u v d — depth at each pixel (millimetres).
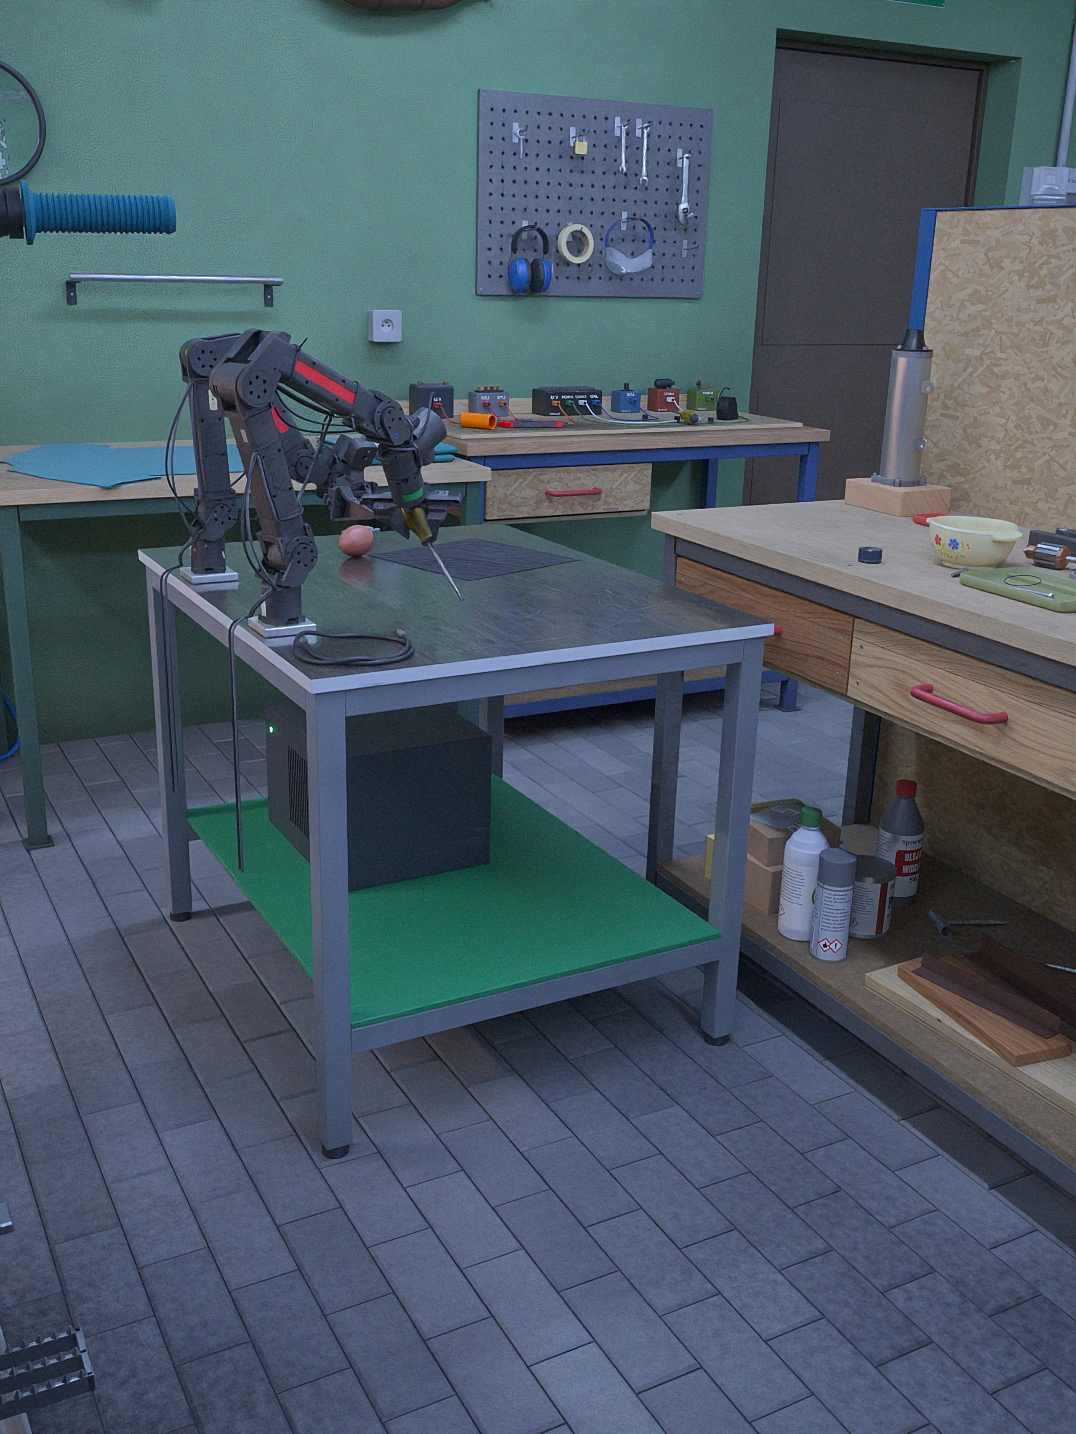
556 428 3886
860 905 2535
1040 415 2559
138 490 3092
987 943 2490
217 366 1989
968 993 2261
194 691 4082
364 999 2157
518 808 2929
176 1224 1994
